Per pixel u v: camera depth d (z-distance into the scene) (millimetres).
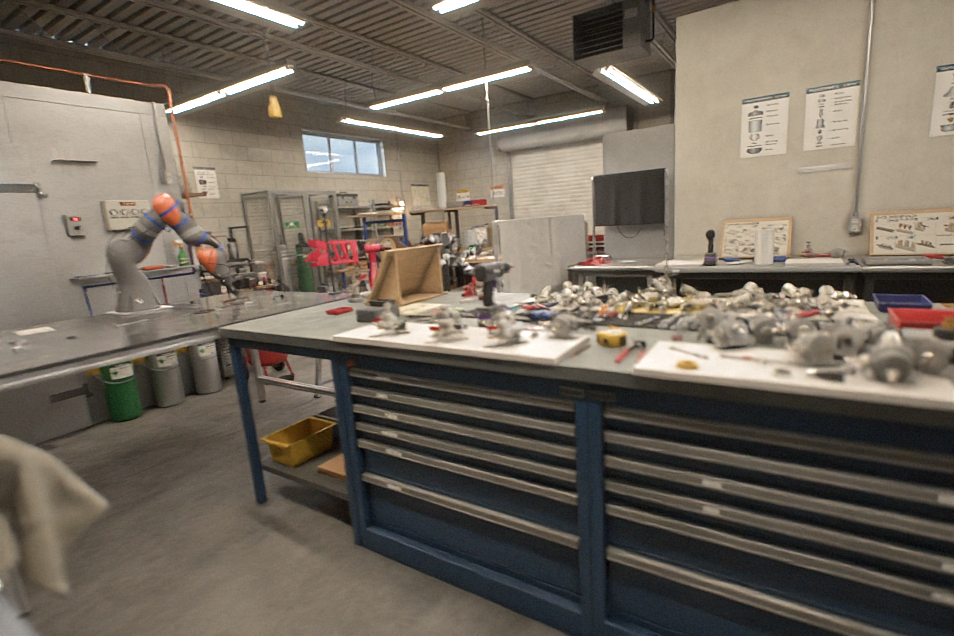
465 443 1699
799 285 3657
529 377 1463
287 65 4817
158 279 4093
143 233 2944
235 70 6859
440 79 7936
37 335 2462
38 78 5285
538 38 6433
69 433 3611
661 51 6241
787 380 1073
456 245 6412
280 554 2078
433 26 5778
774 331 1382
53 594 1934
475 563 1792
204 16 4349
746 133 3680
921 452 1017
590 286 2371
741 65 3613
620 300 2052
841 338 1161
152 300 3079
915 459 1009
